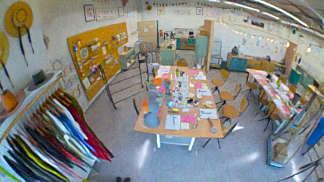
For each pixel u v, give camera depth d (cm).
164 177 171.1
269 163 138.8
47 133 76.1
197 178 163.0
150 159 202.9
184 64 389.9
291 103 178.8
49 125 77.3
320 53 191.4
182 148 219.5
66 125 90.2
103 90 408.5
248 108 291.3
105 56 398.8
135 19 636.0
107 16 370.5
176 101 228.4
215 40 482.7
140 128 178.5
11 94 44.2
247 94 346.1
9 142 35.6
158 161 198.9
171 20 723.5
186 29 739.8
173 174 174.9
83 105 310.3
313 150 91.6
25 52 67.3
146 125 183.2
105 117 298.4
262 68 437.6
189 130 170.4
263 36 397.3
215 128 160.4
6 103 38.3
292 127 125.0
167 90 234.5
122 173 176.7
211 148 210.8
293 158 119.7
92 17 296.6
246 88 375.9
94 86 353.1
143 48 691.8
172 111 206.8
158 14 713.8
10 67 50.9
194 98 232.9
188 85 272.8
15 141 44.5
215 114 191.6
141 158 204.8
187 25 722.7
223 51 501.8
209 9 627.6
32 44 74.4
